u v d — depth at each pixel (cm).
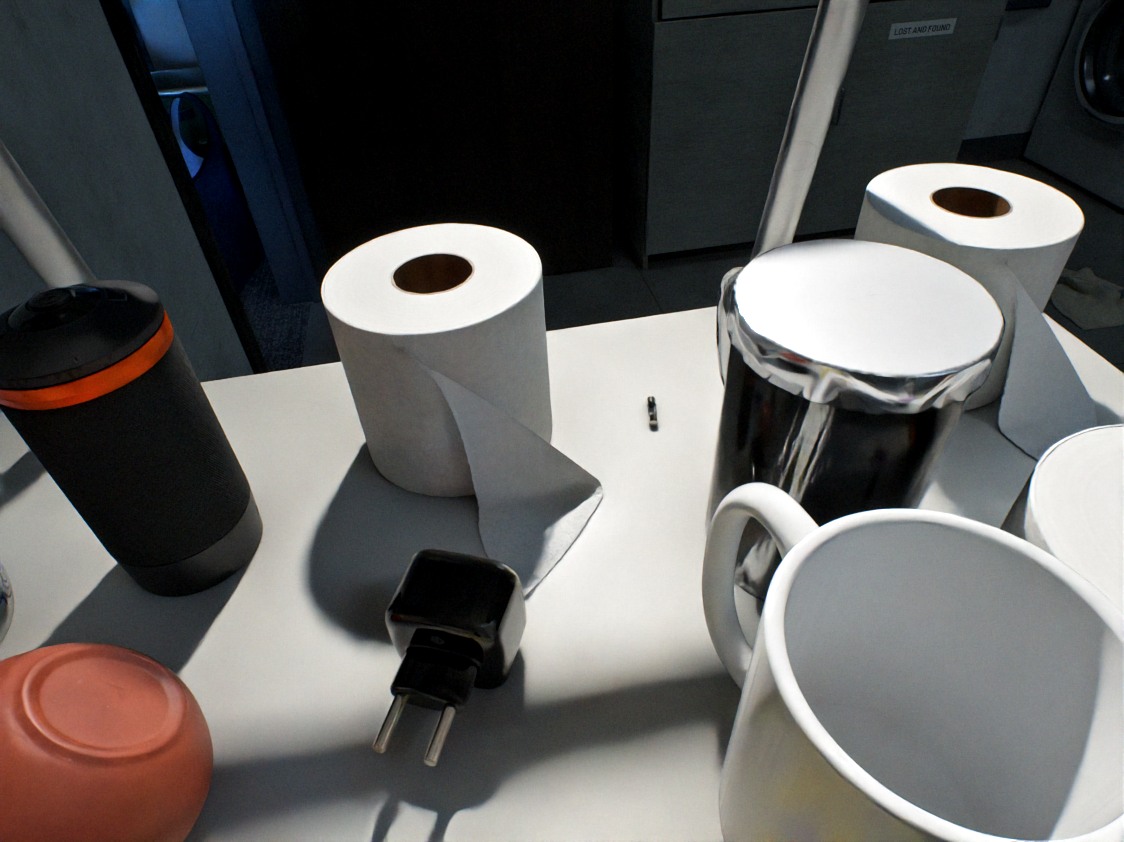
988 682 20.0
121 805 19.8
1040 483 21.3
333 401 41.8
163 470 27.2
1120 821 12.8
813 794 14.9
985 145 280.6
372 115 188.6
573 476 34.8
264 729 26.8
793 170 40.4
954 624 20.0
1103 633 16.1
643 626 29.5
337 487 36.4
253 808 24.6
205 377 105.9
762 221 44.4
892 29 193.5
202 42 174.4
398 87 185.3
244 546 32.3
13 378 23.0
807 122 38.1
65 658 22.0
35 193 33.9
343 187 199.6
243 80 180.4
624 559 32.1
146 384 25.4
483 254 33.9
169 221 101.5
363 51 178.3
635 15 194.9
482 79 188.0
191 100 212.6
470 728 26.5
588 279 228.6
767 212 43.6
